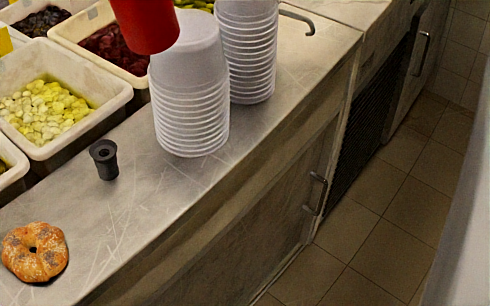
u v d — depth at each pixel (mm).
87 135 756
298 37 829
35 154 692
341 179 1217
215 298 942
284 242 1179
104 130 779
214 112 618
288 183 964
